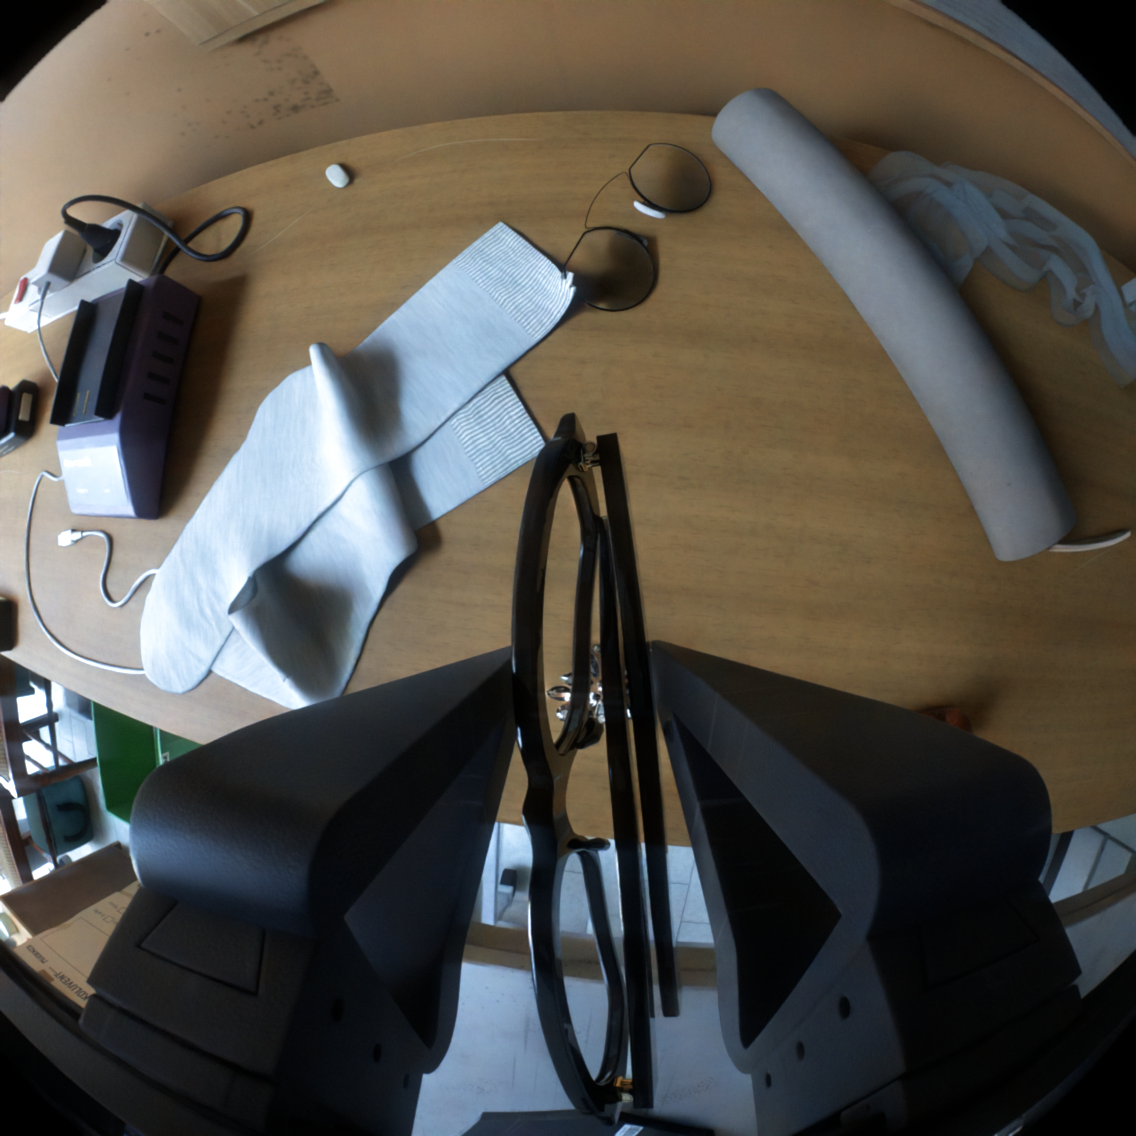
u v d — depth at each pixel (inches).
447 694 2.72
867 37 6.08
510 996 9.30
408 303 10.63
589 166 10.08
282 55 8.03
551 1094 9.20
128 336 9.84
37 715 51.83
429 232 10.64
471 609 10.54
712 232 9.72
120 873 43.23
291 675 10.17
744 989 2.10
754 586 9.73
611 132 9.99
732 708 2.40
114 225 10.75
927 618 9.18
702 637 9.88
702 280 9.78
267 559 10.73
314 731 2.05
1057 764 8.54
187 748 40.52
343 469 10.31
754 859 2.61
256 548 10.85
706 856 2.77
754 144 8.03
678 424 9.91
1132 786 7.93
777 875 2.51
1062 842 31.84
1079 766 8.40
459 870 2.68
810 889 2.41
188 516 11.66
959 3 2.81
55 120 6.07
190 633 11.44
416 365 10.54
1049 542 7.03
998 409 7.10
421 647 10.71
